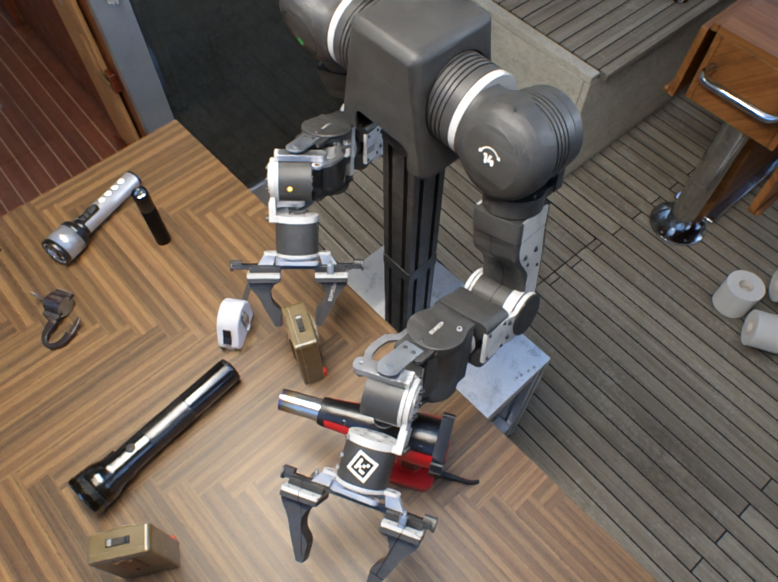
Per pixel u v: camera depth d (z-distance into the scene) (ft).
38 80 7.994
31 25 8.330
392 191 2.889
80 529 2.682
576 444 5.551
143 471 2.809
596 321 6.189
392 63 2.120
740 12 4.909
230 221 3.534
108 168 3.738
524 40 6.245
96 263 3.387
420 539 2.084
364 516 2.709
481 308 2.428
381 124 2.411
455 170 7.208
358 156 2.983
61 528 2.684
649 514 5.243
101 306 3.249
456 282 4.586
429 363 2.229
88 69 6.415
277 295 3.283
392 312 3.830
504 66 6.665
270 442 2.877
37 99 7.815
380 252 4.724
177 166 3.746
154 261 3.394
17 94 7.861
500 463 2.827
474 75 2.106
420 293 3.591
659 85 7.156
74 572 2.594
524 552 2.634
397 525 2.106
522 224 2.231
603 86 6.141
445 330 2.271
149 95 4.852
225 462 2.830
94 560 2.257
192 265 3.380
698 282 6.423
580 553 2.631
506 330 2.483
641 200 6.979
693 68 5.357
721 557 5.070
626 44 6.077
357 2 2.319
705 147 7.392
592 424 5.646
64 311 3.181
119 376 3.047
